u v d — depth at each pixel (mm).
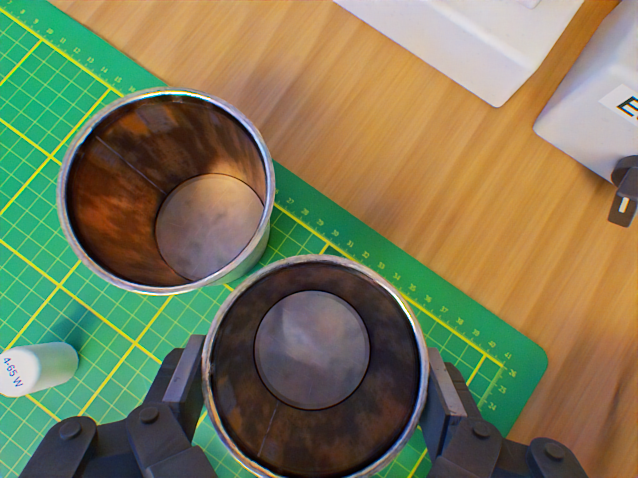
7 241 233
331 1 266
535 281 241
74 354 221
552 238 245
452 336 231
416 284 235
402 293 234
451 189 248
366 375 224
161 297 230
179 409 131
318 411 220
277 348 226
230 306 153
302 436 185
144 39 258
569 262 243
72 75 250
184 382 137
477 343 231
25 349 192
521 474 120
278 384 224
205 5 263
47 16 255
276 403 216
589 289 241
